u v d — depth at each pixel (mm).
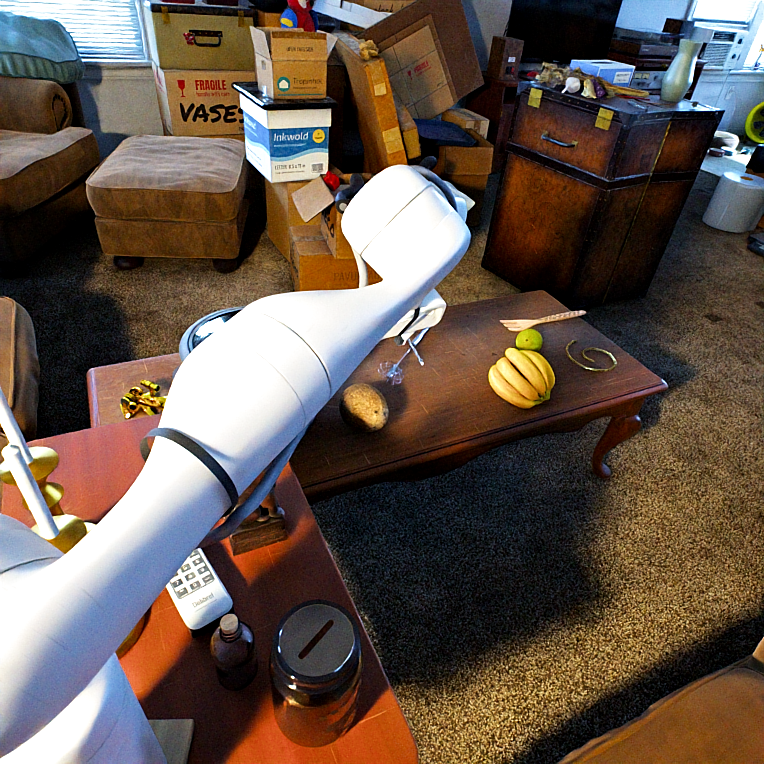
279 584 629
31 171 2178
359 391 1162
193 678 542
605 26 4028
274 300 385
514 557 1447
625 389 1416
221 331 368
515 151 2348
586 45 4051
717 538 1548
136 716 385
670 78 2128
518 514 1553
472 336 1553
